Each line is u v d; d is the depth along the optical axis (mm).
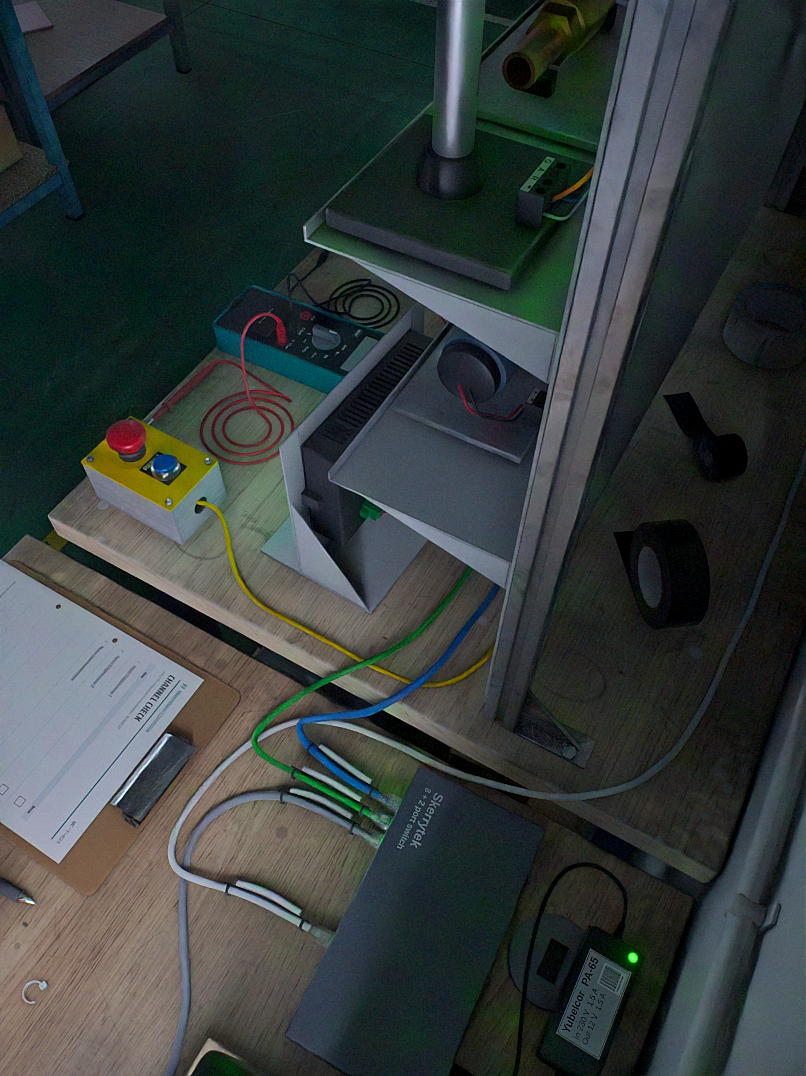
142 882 758
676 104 303
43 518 1905
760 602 853
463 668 812
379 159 471
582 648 824
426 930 697
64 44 2732
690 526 785
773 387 1024
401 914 704
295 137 2785
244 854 772
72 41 2743
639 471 950
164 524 877
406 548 885
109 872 760
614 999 679
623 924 722
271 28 3209
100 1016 699
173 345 2224
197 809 795
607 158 331
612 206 344
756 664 814
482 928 698
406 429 651
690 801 739
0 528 1889
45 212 2554
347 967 681
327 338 1004
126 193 2608
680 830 725
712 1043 498
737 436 921
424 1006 666
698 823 728
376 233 440
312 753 810
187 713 846
